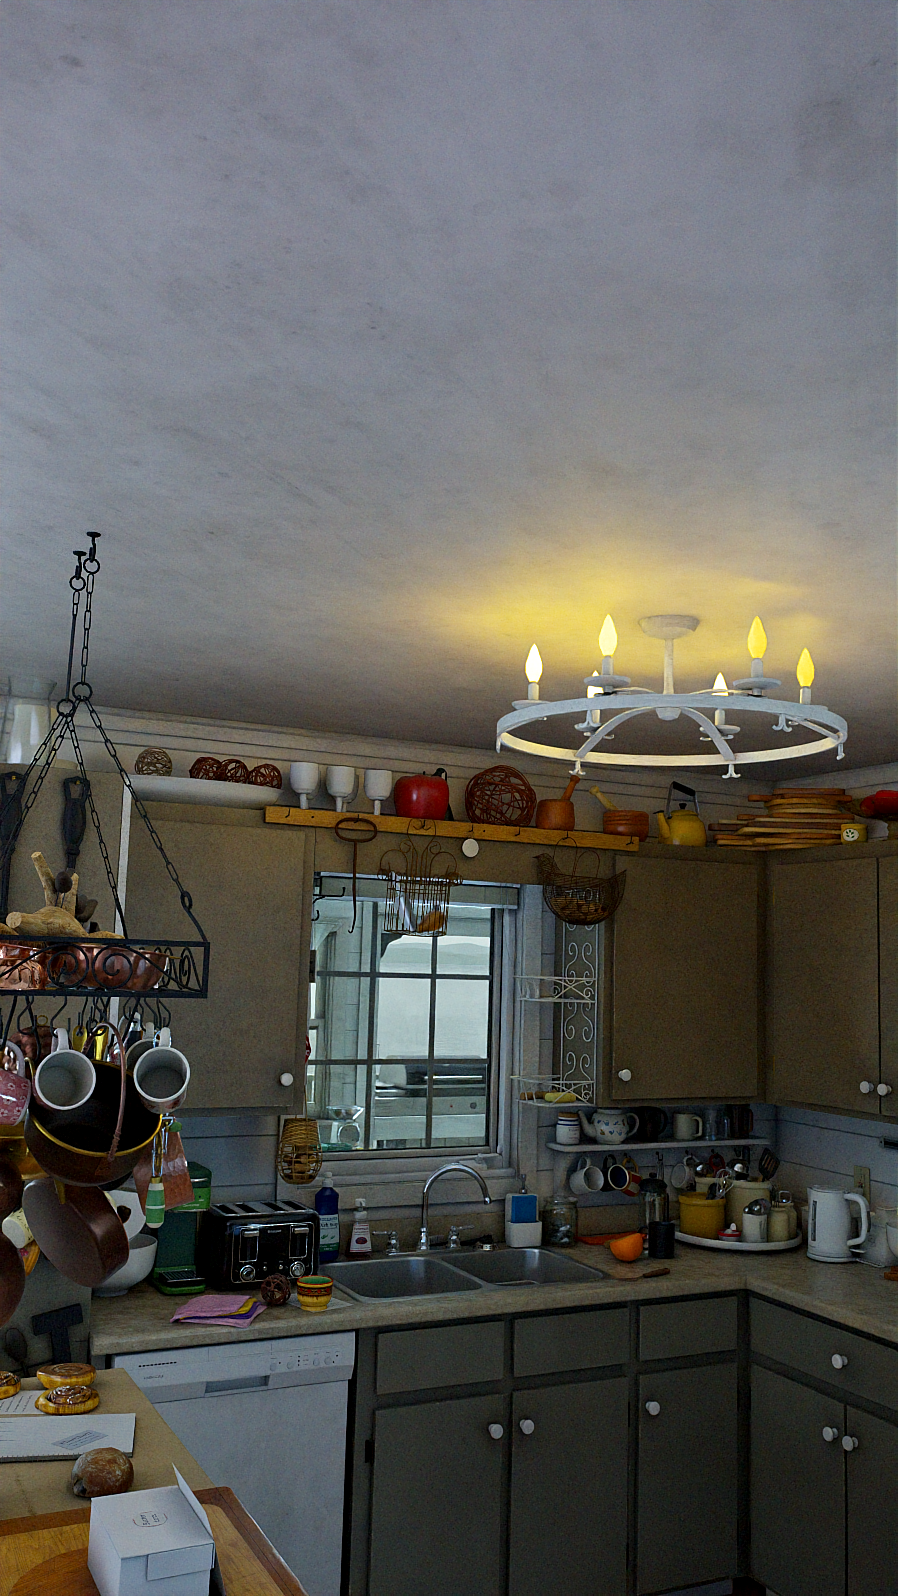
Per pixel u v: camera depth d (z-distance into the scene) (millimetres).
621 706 2315
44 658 3159
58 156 1160
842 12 957
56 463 1891
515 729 3918
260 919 3588
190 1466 2278
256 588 2502
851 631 2681
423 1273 3865
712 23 972
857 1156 4334
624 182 1173
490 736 4052
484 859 3939
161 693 3540
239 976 3546
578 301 1385
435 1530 3310
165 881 3482
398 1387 3305
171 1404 3070
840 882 4063
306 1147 3595
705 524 2065
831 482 1872
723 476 1862
